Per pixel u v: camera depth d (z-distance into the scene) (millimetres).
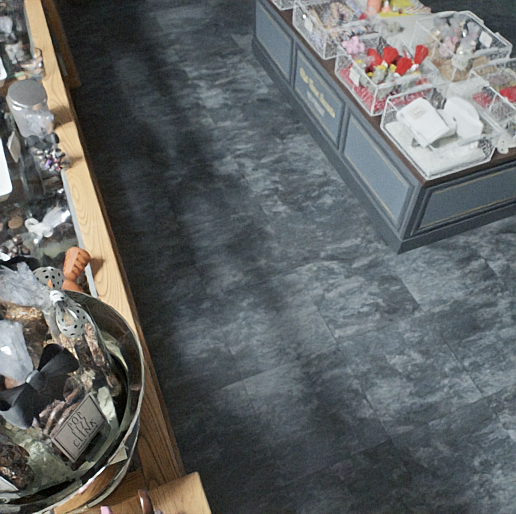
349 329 2097
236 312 2139
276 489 1719
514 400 1921
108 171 2647
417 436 1834
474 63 2437
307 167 2691
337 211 2501
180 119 2917
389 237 2351
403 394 1931
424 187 2023
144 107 2978
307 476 1746
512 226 2457
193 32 3491
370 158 2307
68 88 2759
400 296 2201
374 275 2267
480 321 2131
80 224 1103
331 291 2211
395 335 2084
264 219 2462
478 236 2415
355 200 2548
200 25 3548
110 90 3073
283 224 2444
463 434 1840
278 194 2567
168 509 671
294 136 2843
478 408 1901
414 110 2001
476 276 2272
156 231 2404
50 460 629
